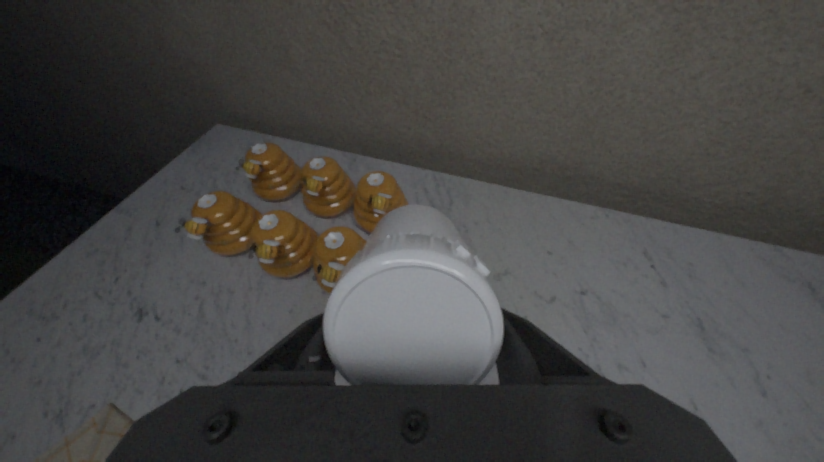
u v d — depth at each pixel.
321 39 0.574
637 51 0.433
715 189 0.565
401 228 0.134
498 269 0.517
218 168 0.703
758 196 0.550
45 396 0.420
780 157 0.486
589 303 0.475
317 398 0.059
